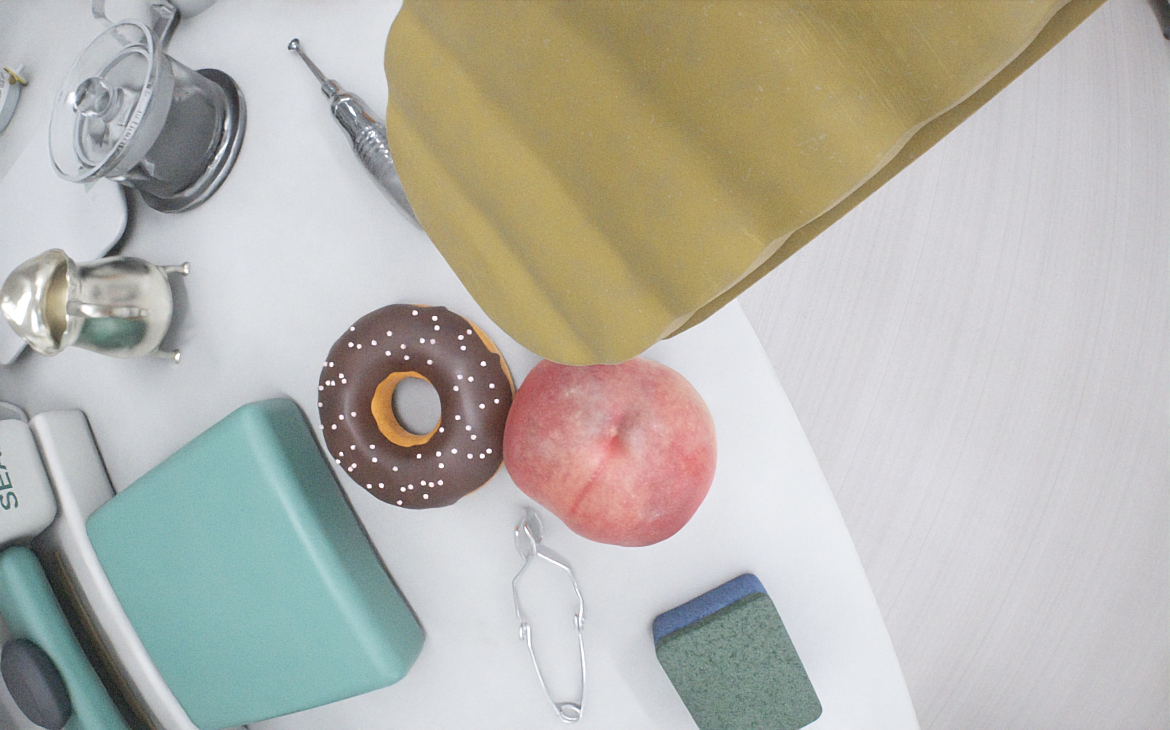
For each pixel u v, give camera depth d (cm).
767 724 23.1
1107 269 101.3
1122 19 95.7
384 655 23.6
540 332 11.4
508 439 21.6
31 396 31.8
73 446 28.2
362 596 24.4
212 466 24.1
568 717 27.2
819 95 5.2
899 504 109.8
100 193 28.5
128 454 30.4
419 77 10.1
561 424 19.6
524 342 12.0
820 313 111.5
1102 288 101.7
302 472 25.3
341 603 23.5
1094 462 102.5
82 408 30.9
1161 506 98.1
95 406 30.7
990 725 105.5
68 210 29.0
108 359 30.5
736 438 26.3
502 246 11.1
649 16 6.1
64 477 26.4
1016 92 103.8
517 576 26.0
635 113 7.2
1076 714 100.9
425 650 28.2
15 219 29.9
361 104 26.3
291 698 23.9
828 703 25.8
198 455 24.1
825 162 5.5
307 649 23.7
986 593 106.7
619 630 27.0
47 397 31.5
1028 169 104.2
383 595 26.0
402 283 28.0
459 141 10.2
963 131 106.3
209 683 24.6
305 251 28.6
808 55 5.1
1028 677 104.3
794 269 112.0
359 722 28.8
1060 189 103.0
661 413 19.4
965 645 107.3
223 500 24.0
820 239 111.2
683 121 6.7
